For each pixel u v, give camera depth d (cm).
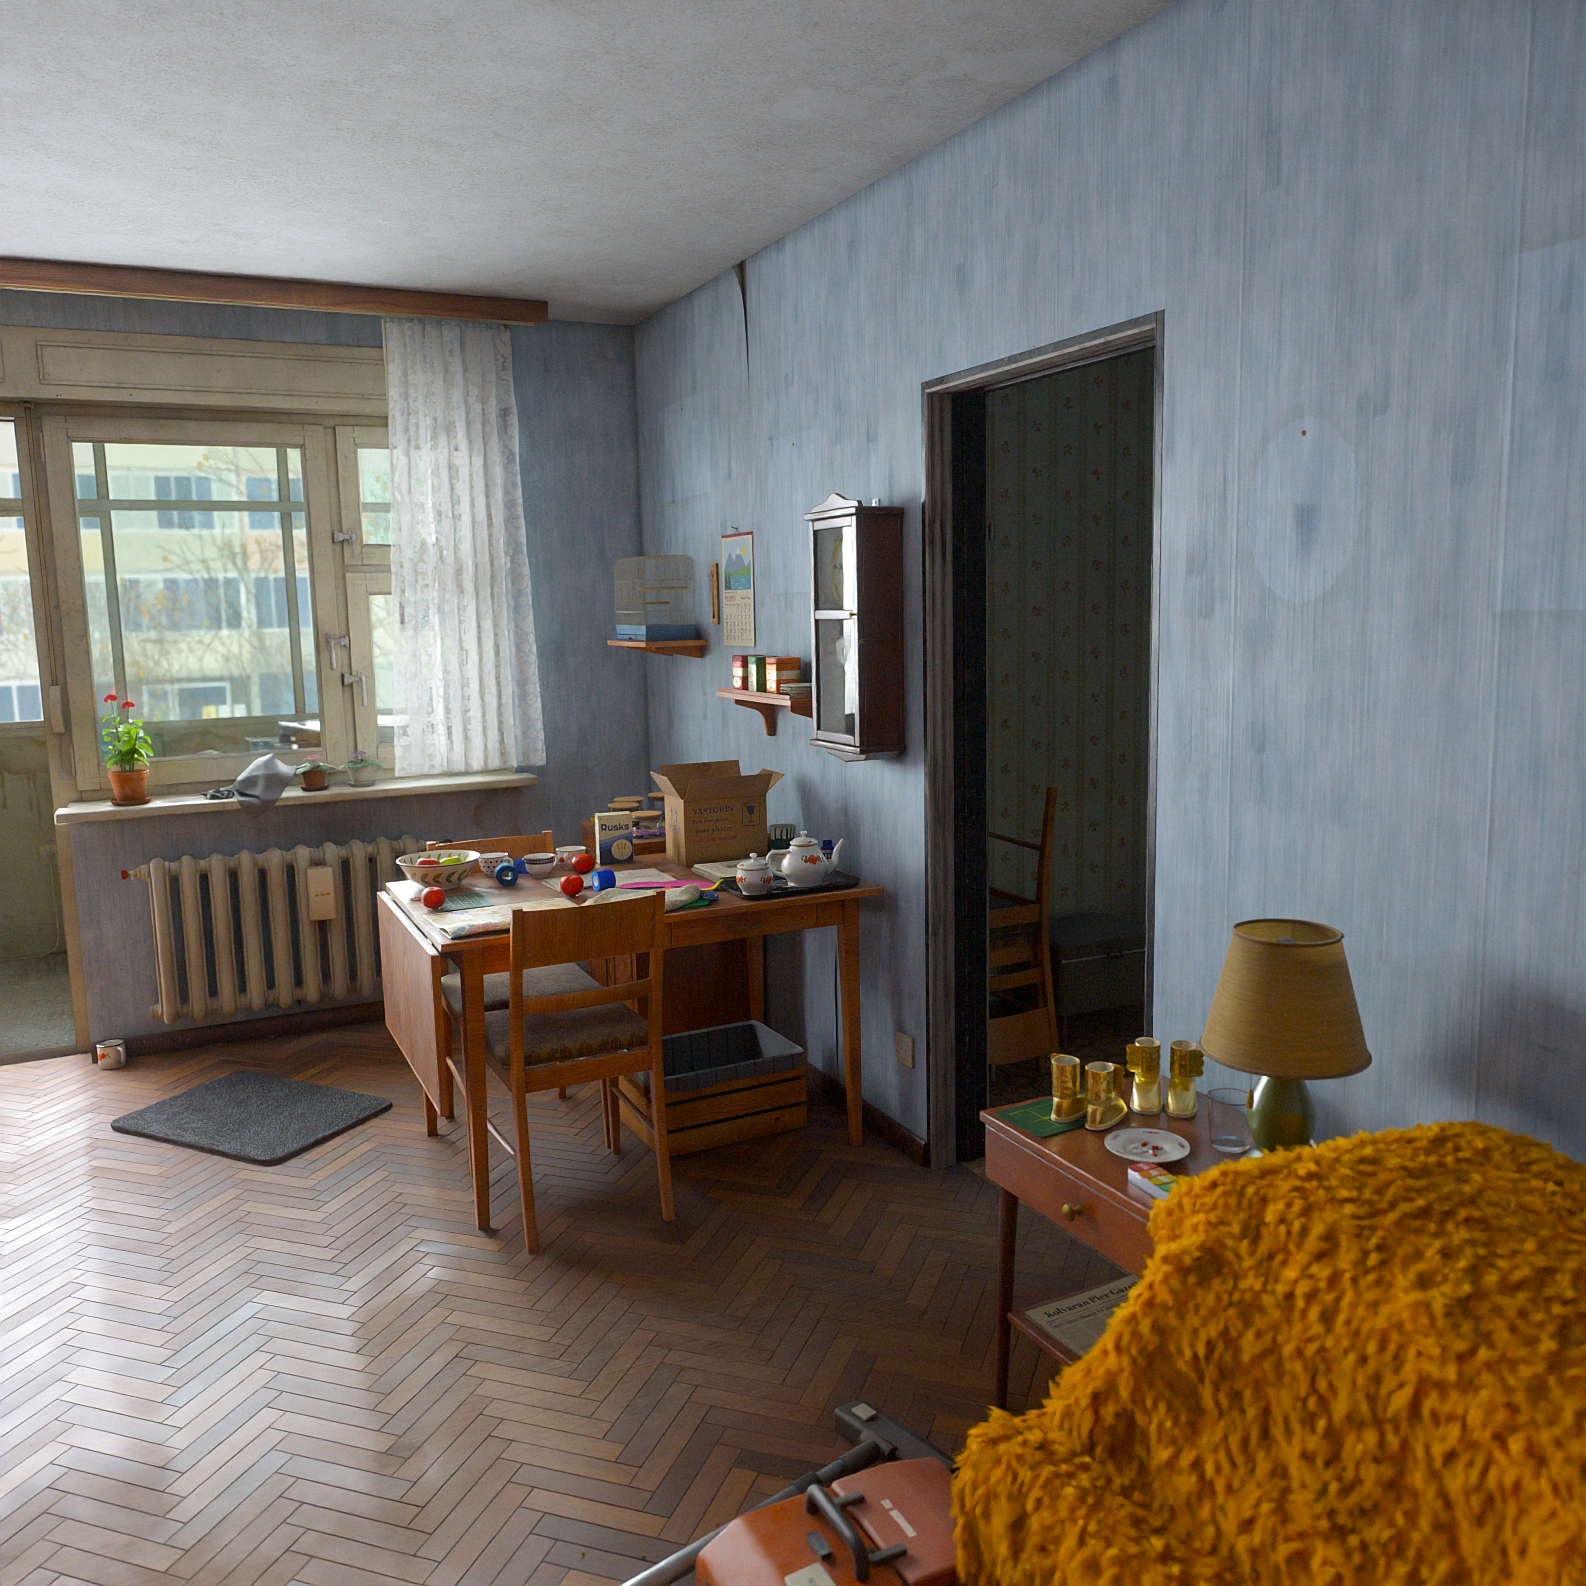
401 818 493.4
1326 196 215.3
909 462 337.2
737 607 441.1
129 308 435.9
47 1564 214.8
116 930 455.6
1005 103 289.6
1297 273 221.8
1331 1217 158.9
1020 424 456.8
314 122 291.6
